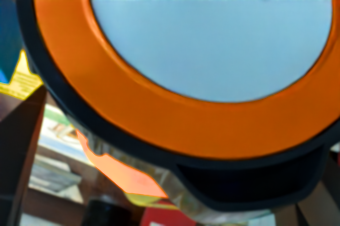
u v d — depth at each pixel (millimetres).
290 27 97
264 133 90
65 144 861
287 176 99
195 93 90
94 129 85
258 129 90
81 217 1271
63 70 88
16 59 405
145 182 140
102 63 89
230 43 94
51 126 797
